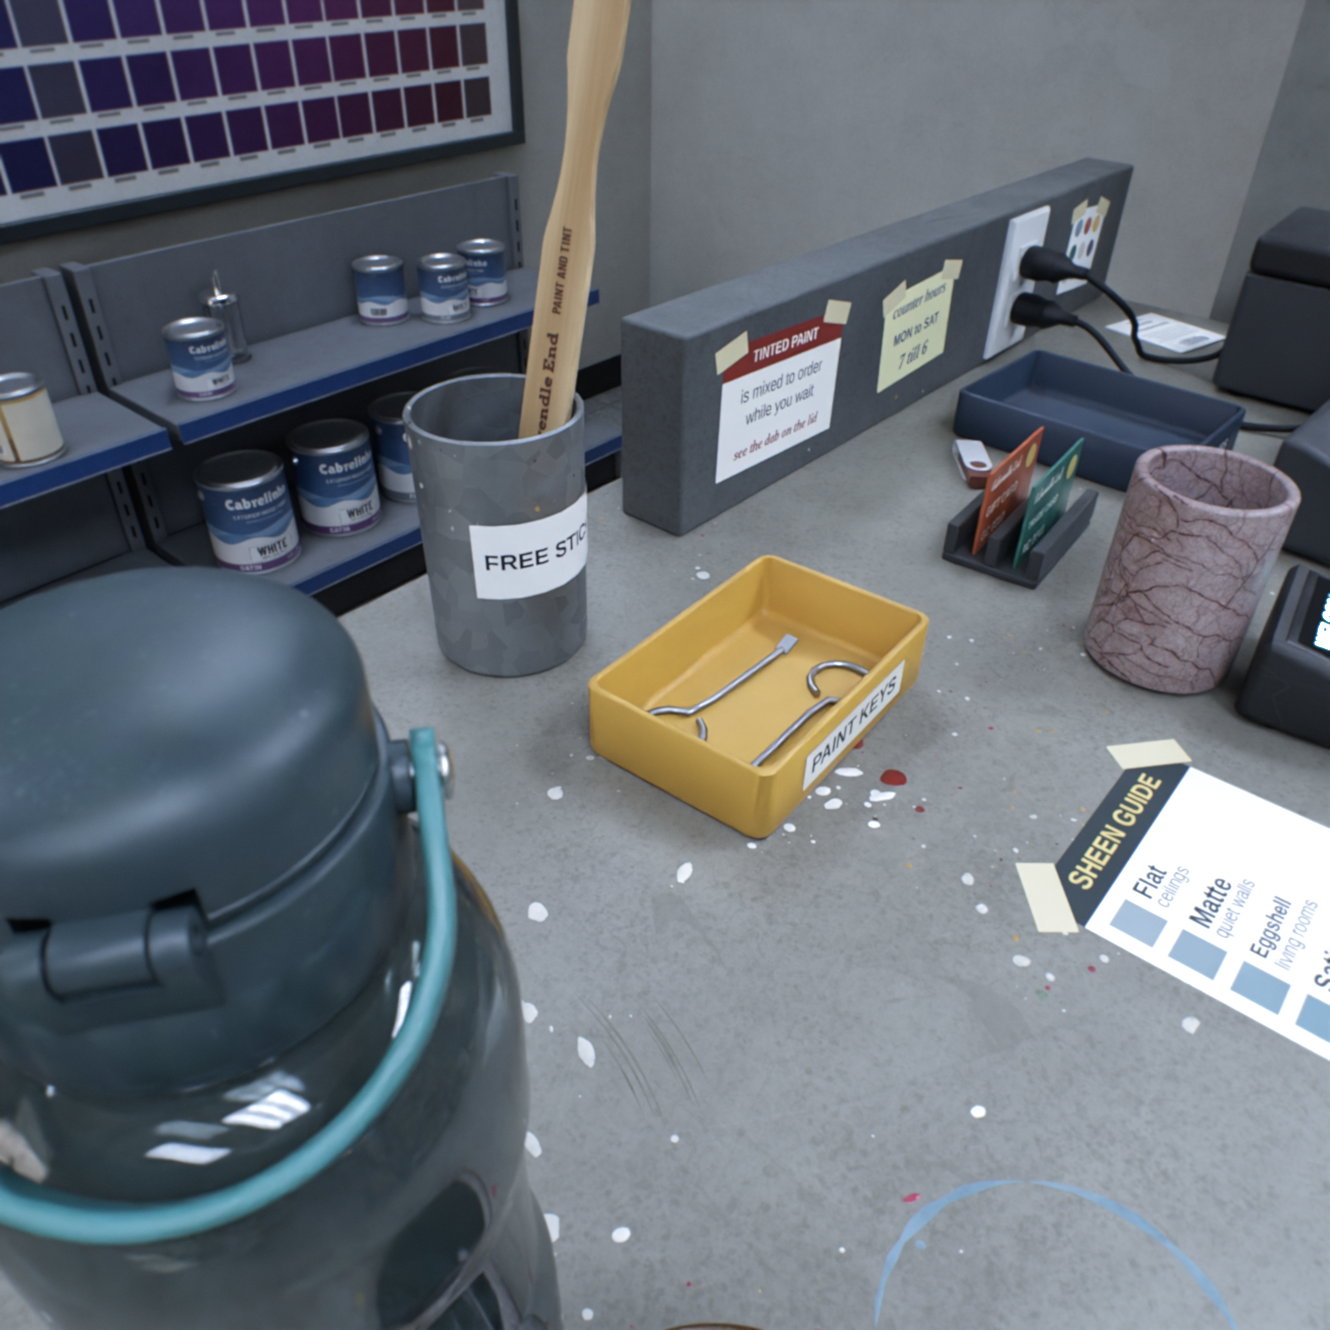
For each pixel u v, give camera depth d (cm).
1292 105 90.8
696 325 59.0
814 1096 35.0
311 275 220.1
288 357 209.8
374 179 233.2
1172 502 47.8
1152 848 44.4
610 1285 30.0
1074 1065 36.0
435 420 51.2
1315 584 52.8
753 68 263.6
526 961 39.2
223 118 199.8
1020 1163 33.2
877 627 53.5
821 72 252.4
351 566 213.1
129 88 185.0
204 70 193.5
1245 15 192.6
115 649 11.2
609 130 280.7
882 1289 30.0
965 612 59.0
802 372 68.2
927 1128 34.1
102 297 189.6
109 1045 10.8
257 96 203.1
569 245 47.2
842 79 249.7
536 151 264.8
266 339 218.1
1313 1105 34.8
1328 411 65.2
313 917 11.4
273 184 211.3
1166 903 41.9
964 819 45.7
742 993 38.3
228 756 10.4
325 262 221.4
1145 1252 30.9
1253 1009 37.9
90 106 181.4
